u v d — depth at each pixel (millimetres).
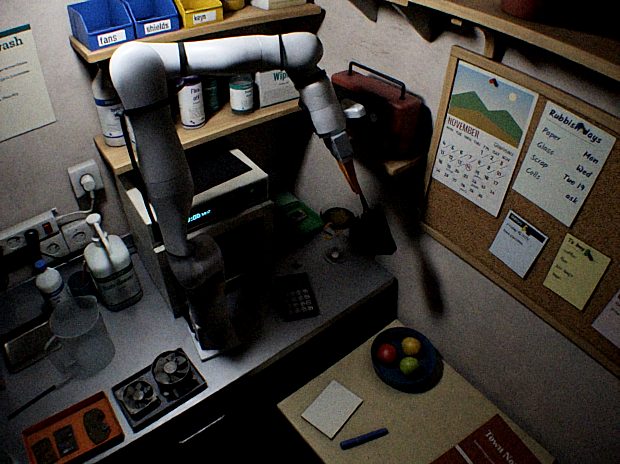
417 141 1060
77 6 853
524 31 546
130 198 1025
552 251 856
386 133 993
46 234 1090
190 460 1156
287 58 765
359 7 936
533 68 742
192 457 1153
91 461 849
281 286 1235
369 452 1065
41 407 929
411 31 930
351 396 1180
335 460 1046
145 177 758
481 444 1075
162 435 982
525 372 1058
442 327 1268
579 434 970
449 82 891
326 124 864
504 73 778
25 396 944
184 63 727
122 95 653
